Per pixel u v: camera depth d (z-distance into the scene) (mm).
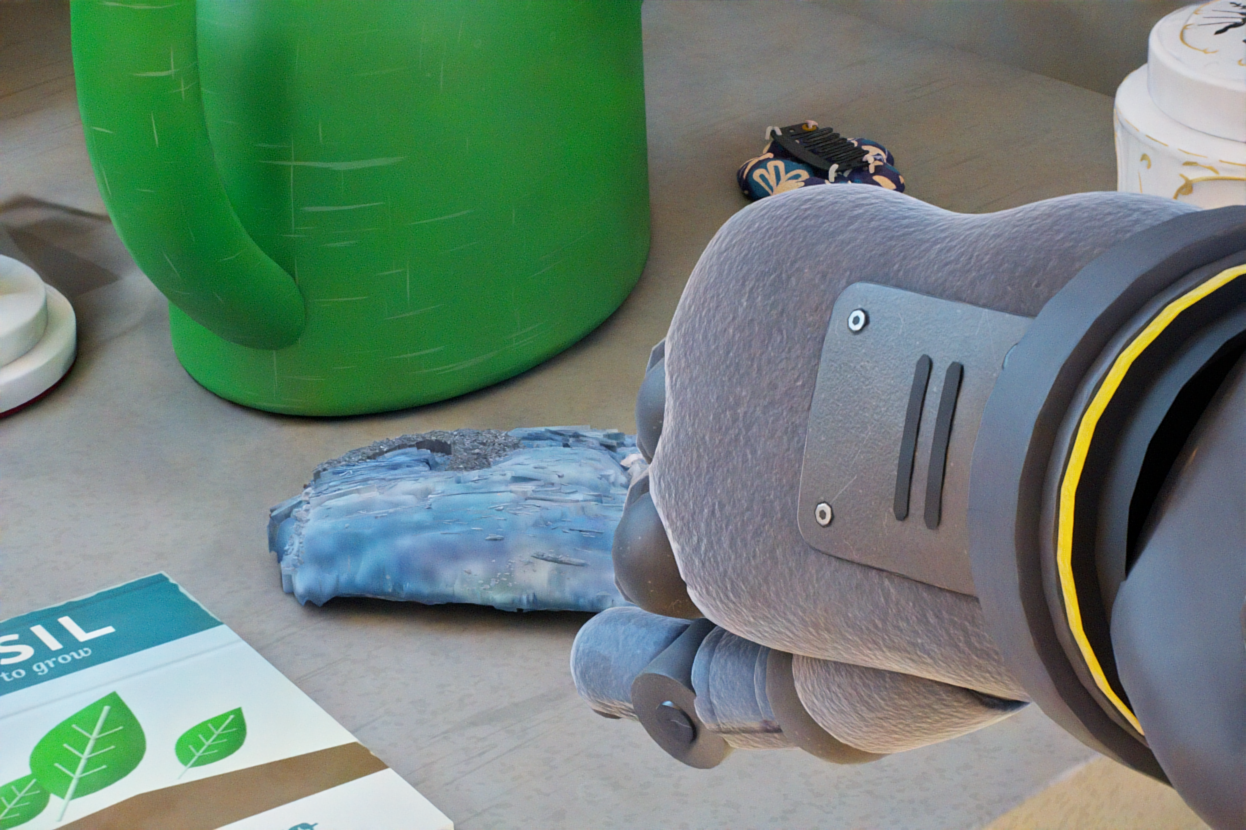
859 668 443
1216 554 355
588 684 504
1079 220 411
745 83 928
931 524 415
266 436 747
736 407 442
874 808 608
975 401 410
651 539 459
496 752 629
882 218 434
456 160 732
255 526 710
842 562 429
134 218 698
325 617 675
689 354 451
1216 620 352
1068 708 378
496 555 660
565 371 771
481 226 742
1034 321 381
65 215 862
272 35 713
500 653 661
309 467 734
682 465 451
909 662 430
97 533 710
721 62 943
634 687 495
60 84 946
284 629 672
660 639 497
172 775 620
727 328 444
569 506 658
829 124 900
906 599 422
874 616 428
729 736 486
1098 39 935
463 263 742
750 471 440
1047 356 374
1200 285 370
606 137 769
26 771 623
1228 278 368
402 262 735
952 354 413
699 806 610
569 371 771
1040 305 407
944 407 413
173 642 663
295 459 737
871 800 610
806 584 435
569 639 664
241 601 682
